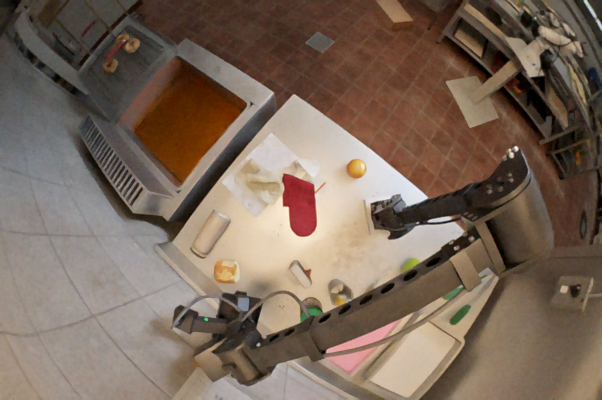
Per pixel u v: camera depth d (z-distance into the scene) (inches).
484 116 68.99
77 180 19.98
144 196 22.70
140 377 9.00
